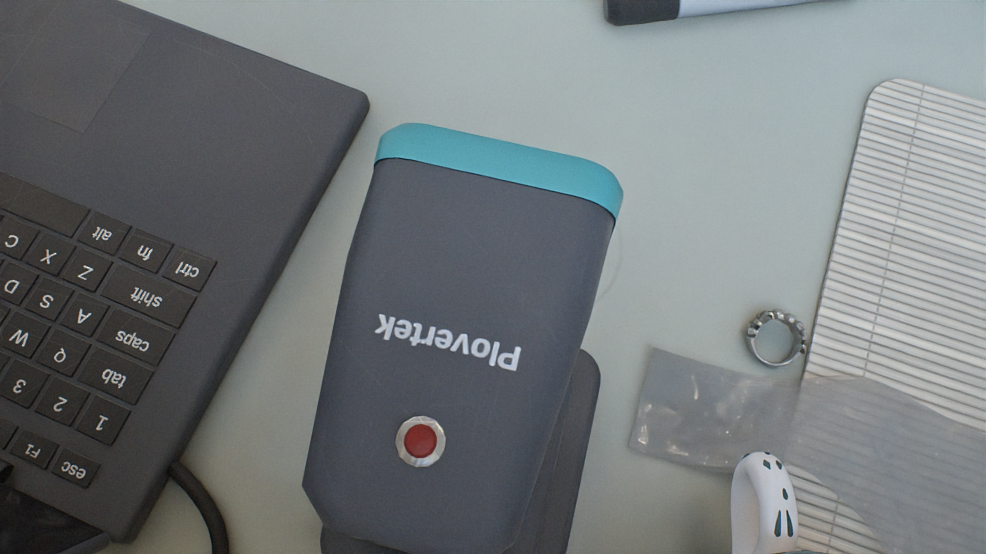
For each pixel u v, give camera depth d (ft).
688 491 1.160
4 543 0.937
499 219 0.683
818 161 1.342
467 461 0.620
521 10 1.445
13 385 1.151
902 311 1.239
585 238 0.683
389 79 1.396
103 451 1.123
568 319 0.657
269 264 1.221
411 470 0.619
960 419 1.182
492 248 0.672
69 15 1.372
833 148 1.351
